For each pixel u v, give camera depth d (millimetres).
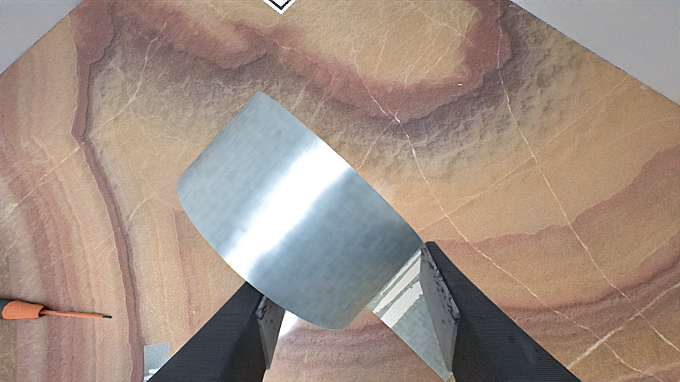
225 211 74
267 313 78
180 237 478
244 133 80
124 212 491
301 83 516
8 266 485
